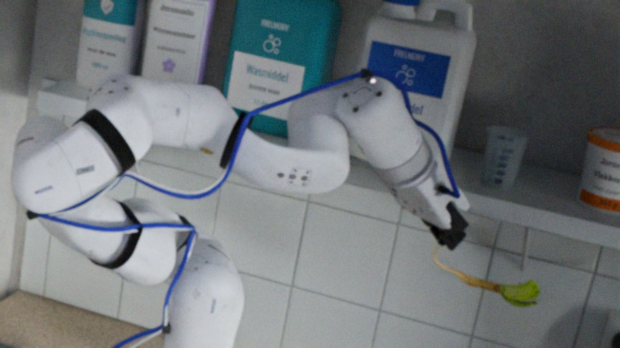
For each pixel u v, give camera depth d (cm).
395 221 220.3
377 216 221.4
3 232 249.4
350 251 225.2
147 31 230.1
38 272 253.2
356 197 222.0
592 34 199.6
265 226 230.5
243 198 230.7
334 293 228.6
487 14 205.2
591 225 186.2
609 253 207.1
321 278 228.9
